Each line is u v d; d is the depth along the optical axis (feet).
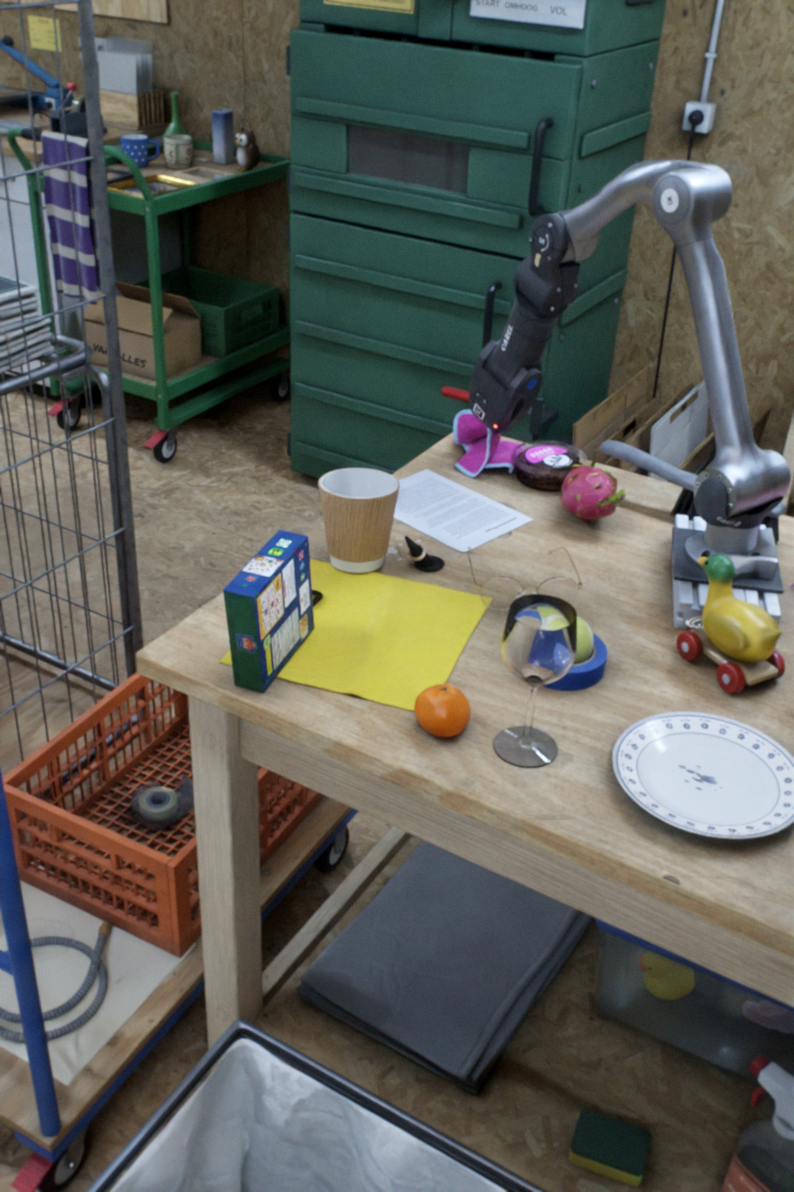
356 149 10.819
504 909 6.088
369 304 10.641
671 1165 5.052
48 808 6.107
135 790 7.171
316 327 11.001
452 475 5.857
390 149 11.320
